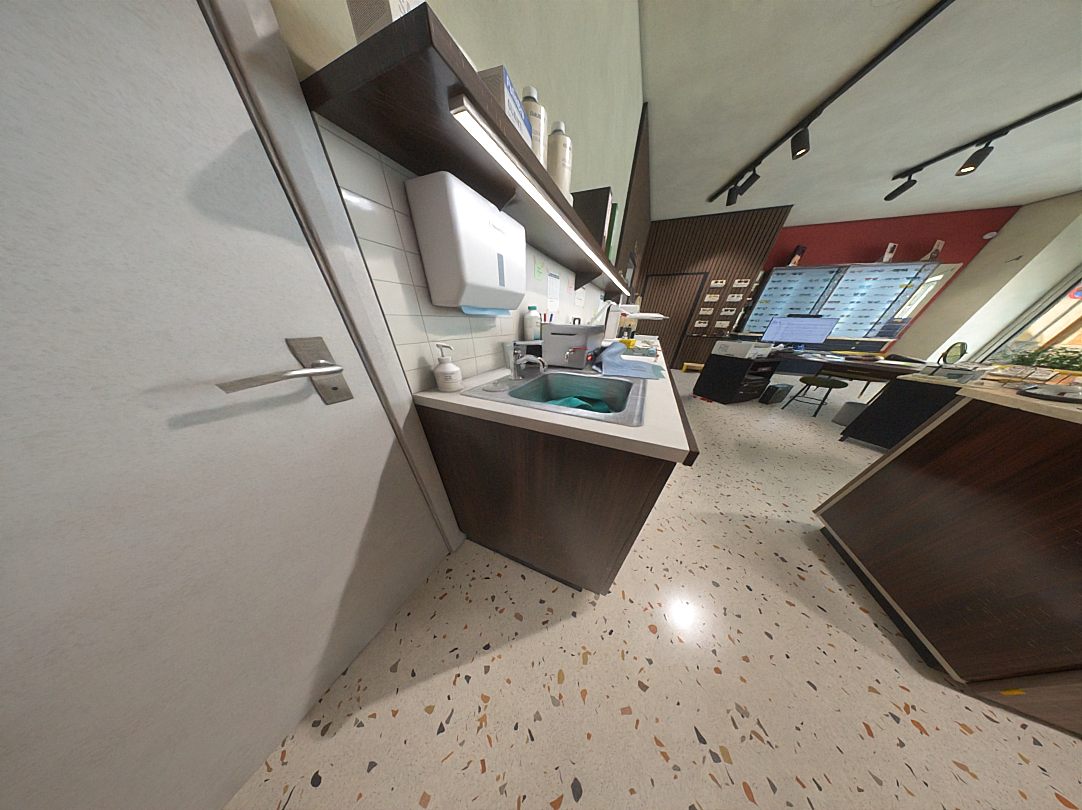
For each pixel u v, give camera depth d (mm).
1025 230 2652
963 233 2918
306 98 277
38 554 213
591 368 846
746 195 2640
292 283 313
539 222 593
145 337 232
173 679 311
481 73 335
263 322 299
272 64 247
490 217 451
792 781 448
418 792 428
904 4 1049
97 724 267
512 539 720
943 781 452
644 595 746
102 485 232
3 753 223
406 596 702
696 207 2947
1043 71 1302
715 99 1518
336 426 408
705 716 519
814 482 1307
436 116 286
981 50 1213
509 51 520
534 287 880
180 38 210
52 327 195
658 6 1078
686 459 330
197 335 258
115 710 275
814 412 2366
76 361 206
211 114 232
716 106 1567
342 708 517
